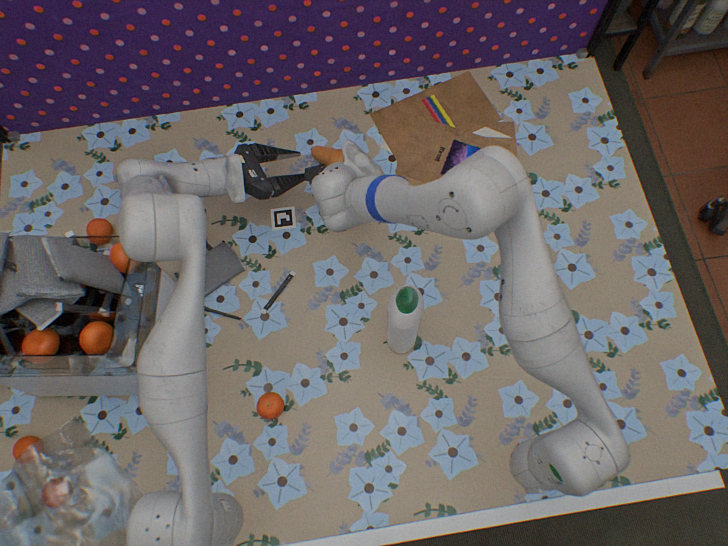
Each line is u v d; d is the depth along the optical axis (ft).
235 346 4.023
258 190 3.893
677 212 6.879
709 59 7.616
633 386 3.874
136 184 3.057
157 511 2.666
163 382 2.568
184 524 2.626
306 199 4.403
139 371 2.618
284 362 3.977
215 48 4.136
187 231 2.561
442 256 4.220
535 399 3.857
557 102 4.653
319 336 4.035
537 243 2.451
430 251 4.236
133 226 2.473
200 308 2.653
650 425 3.786
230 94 4.601
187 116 4.681
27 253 2.884
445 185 2.300
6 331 3.112
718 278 6.588
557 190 4.384
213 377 3.952
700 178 7.026
